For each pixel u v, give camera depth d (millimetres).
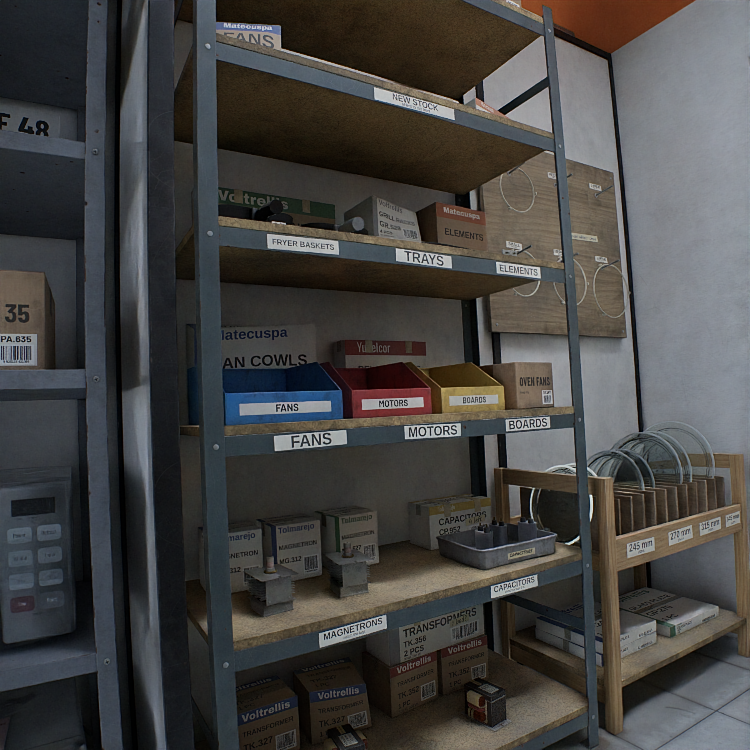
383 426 1145
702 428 2094
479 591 1244
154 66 850
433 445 1771
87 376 852
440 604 1188
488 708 1333
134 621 1191
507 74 2064
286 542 1302
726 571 2013
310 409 1111
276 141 1425
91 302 862
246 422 1041
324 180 1636
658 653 1623
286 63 1087
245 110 1267
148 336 909
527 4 2820
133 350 1087
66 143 858
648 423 2293
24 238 1232
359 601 1144
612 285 2227
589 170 2207
